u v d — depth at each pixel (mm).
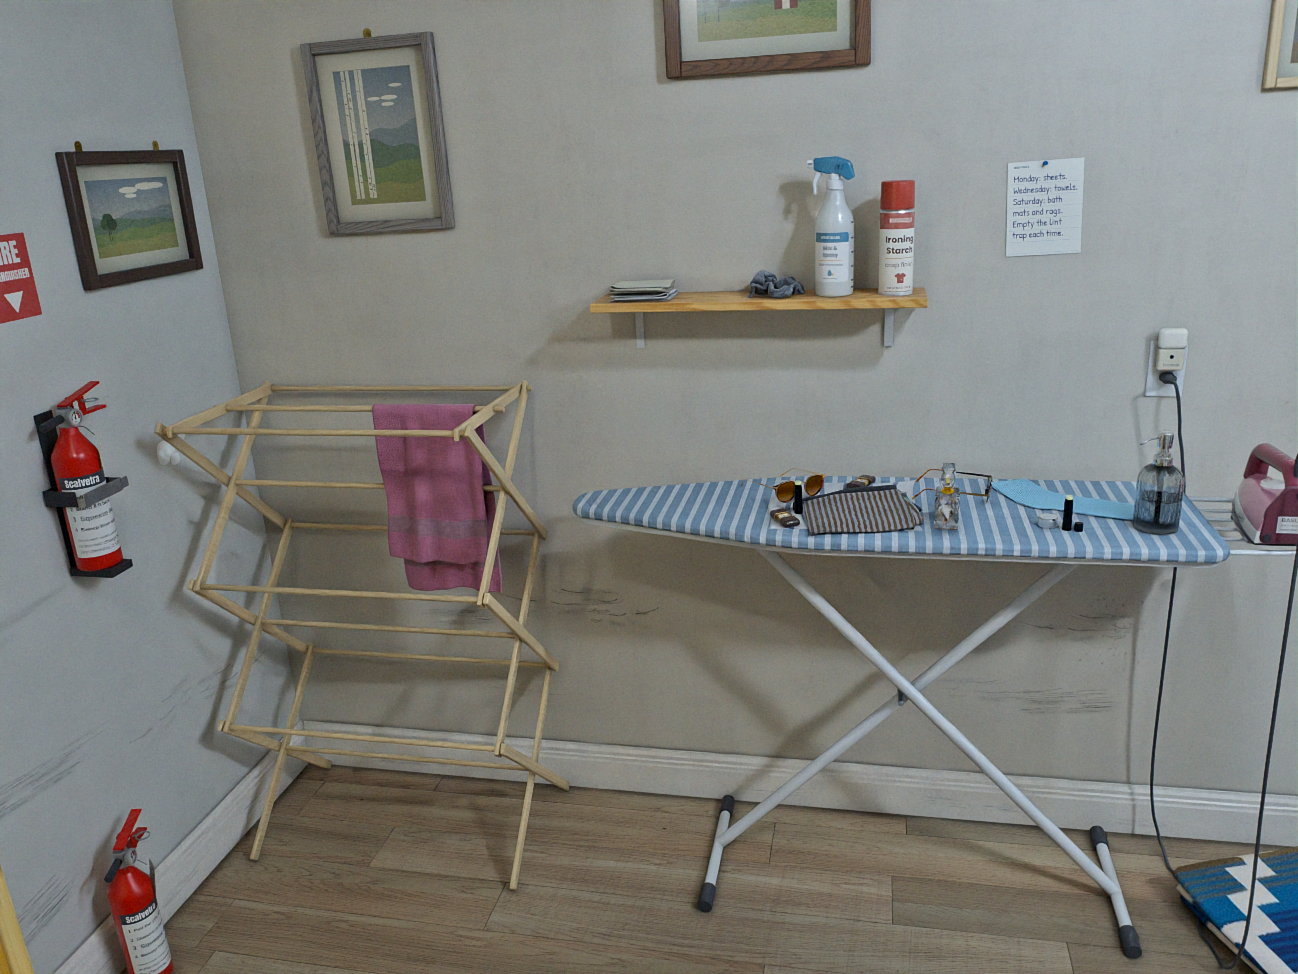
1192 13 1833
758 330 2185
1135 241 1974
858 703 2419
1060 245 2003
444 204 2218
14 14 1814
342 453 2496
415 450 2170
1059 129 1939
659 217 2152
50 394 1917
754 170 2081
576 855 2394
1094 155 1941
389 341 2374
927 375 2140
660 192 2135
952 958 2037
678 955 2083
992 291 2059
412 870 2371
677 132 2089
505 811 2566
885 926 2129
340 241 2320
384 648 2656
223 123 2288
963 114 1966
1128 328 2027
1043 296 2042
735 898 2231
